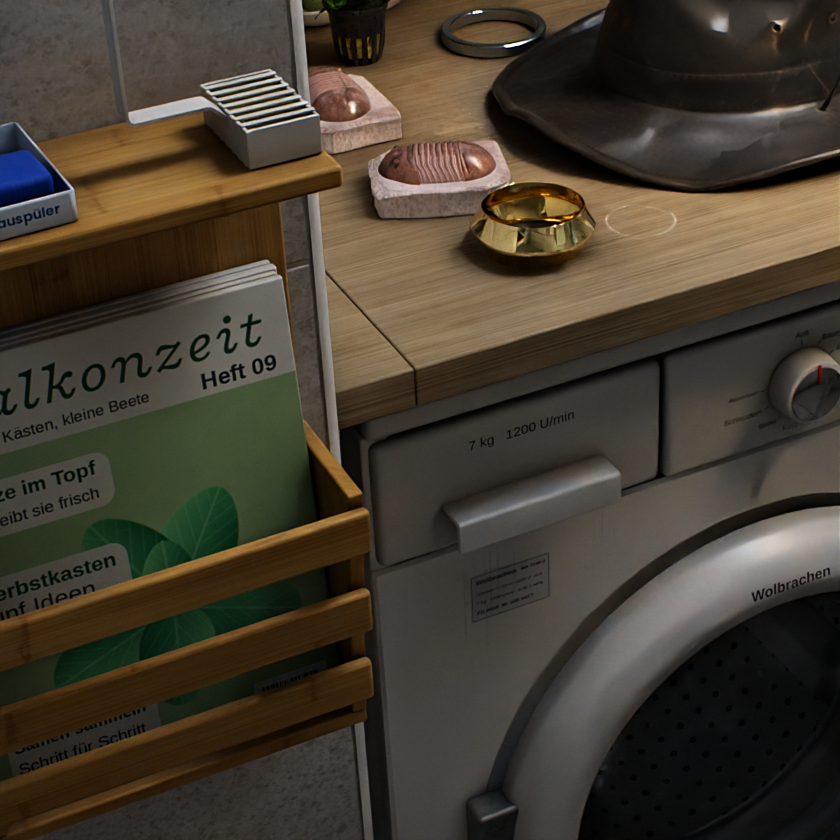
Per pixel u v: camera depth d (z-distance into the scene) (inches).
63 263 39.96
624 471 53.23
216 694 44.51
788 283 50.58
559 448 51.79
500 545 52.75
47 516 41.11
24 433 40.21
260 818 50.54
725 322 52.34
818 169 54.32
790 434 55.40
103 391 40.62
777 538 55.78
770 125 54.93
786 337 53.48
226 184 36.86
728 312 50.16
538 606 54.49
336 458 46.04
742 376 53.46
